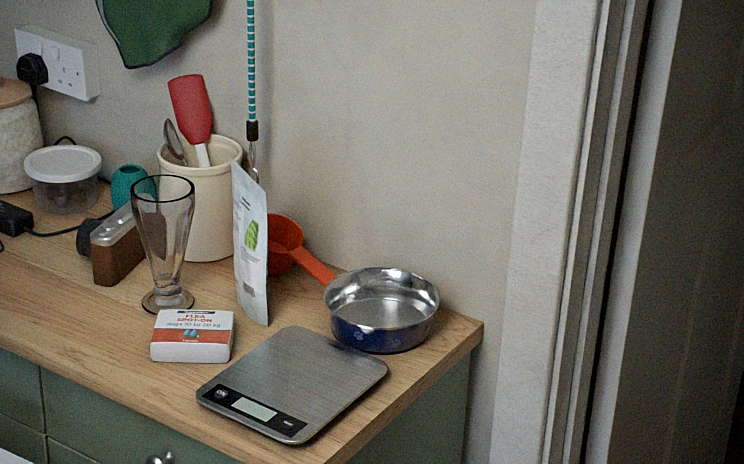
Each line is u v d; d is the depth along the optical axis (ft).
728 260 7.523
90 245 6.061
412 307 5.881
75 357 5.476
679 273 6.604
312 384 5.242
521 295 5.584
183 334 5.461
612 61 5.066
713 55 5.910
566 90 5.050
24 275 6.061
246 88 6.109
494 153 5.430
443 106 5.485
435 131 5.563
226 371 5.305
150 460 5.336
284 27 5.822
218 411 5.078
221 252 6.220
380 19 5.495
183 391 5.282
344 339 5.583
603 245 5.548
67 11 6.615
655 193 5.643
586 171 5.208
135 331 5.666
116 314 5.784
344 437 5.046
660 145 5.486
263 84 6.036
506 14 5.130
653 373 6.752
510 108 5.294
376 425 5.199
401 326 5.736
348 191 5.996
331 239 6.184
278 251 6.243
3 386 5.941
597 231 5.467
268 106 6.074
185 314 5.601
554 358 5.682
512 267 5.550
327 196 6.086
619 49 5.074
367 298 5.935
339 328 5.572
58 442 5.872
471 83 5.356
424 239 5.844
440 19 5.319
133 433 5.503
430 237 5.819
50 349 5.524
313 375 5.299
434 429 5.780
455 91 5.419
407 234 5.891
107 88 6.677
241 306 5.865
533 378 5.732
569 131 5.115
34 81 6.687
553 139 5.173
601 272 5.638
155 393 5.264
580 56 4.956
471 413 6.108
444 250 5.802
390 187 5.837
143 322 5.733
